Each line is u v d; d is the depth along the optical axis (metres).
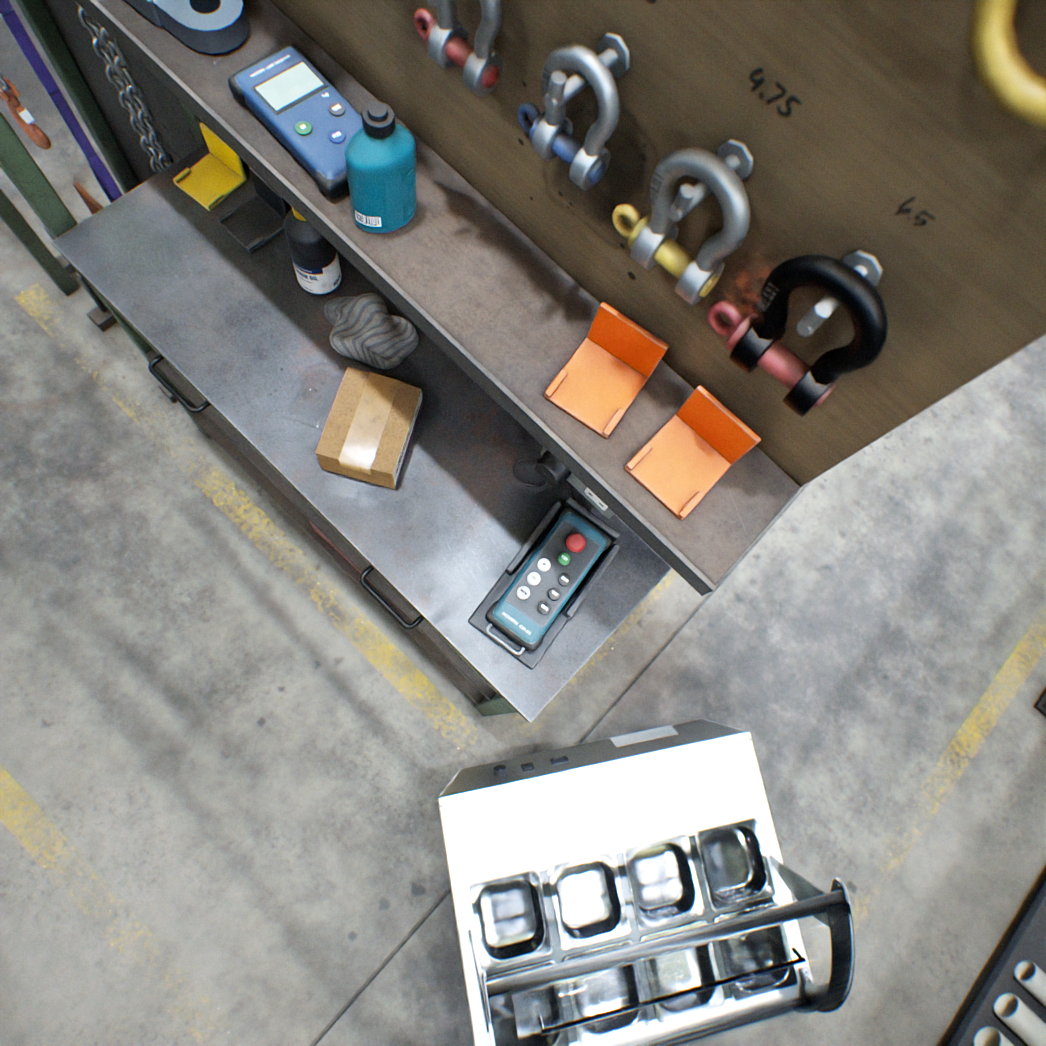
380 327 1.165
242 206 1.235
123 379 2.035
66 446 1.964
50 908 1.677
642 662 2.016
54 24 1.527
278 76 0.783
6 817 1.713
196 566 1.925
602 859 1.667
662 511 0.741
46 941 1.659
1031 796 2.063
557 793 1.698
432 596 1.107
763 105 0.498
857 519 2.225
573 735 1.938
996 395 2.419
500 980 1.301
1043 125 0.345
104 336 2.061
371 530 1.121
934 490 2.289
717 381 0.748
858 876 1.939
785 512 2.199
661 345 0.713
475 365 0.744
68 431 1.975
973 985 1.904
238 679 1.864
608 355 0.774
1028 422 2.407
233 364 1.164
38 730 1.771
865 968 1.879
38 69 1.509
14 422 1.963
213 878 1.737
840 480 2.254
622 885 1.663
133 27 0.812
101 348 2.050
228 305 1.190
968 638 2.168
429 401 1.192
